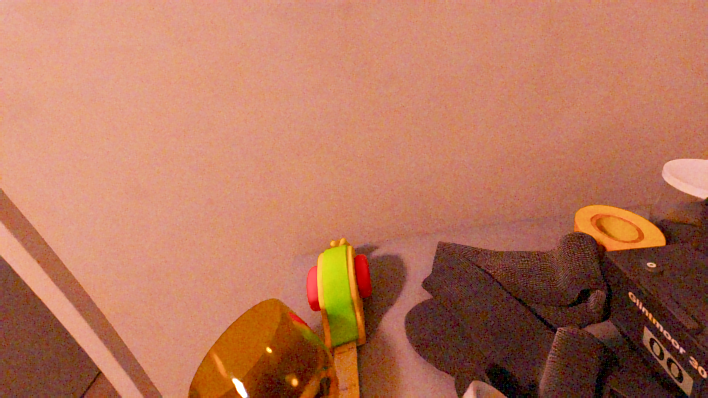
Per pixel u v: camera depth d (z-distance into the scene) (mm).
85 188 365
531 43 317
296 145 354
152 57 311
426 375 247
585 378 184
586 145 367
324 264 287
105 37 303
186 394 517
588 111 350
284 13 298
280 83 325
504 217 406
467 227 384
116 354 479
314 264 371
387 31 307
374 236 412
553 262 293
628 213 326
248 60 314
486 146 363
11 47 305
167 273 420
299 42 309
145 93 325
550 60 325
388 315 296
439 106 341
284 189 377
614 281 244
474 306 265
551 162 375
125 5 292
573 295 259
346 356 266
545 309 271
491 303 267
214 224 393
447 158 368
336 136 351
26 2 290
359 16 301
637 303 224
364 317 298
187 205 380
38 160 350
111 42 304
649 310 215
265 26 302
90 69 314
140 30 301
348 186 379
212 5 294
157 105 330
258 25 301
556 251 295
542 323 251
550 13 307
